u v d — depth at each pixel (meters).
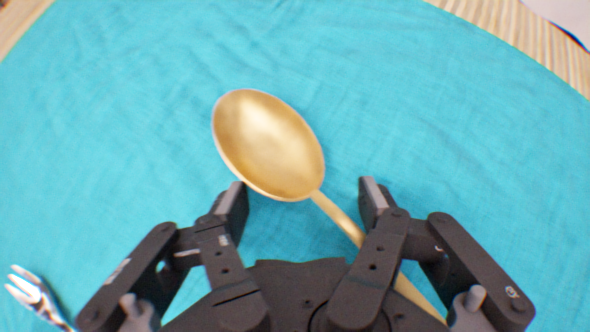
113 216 0.159
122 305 0.068
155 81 0.195
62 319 0.125
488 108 0.187
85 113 0.187
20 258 0.145
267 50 0.203
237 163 0.157
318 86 0.191
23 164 0.172
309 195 0.146
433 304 0.141
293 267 0.084
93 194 0.164
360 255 0.079
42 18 0.243
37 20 0.243
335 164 0.171
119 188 0.165
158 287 0.088
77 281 0.143
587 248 0.147
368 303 0.059
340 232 0.157
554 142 0.178
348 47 0.204
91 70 0.202
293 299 0.072
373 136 0.178
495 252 0.150
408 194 0.164
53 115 0.187
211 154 0.173
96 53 0.210
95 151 0.175
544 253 0.148
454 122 0.182
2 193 0.162
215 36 0.210
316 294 0.073
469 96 0.190
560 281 0.140
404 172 0.169
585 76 0.209
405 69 0.197
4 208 0.158
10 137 0.181
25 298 0.128
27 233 0.152
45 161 0.172
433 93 0.190
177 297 0.143
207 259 0.080
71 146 0.177
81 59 0.208
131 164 0.171
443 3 0.231
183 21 0.218
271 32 0.210
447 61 0.202
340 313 0.057
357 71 0.196
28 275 0.134
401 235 0.094
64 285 0.141
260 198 0.164
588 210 0.157
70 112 0.188
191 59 0.201
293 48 0.204
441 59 0.202
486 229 0.156
